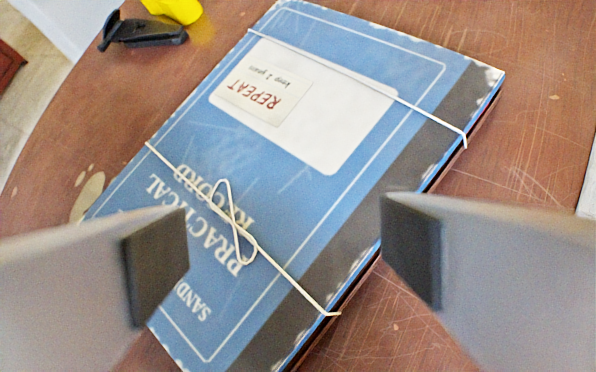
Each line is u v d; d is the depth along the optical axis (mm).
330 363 222
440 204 60
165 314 243
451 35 291
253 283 231
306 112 273
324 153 253
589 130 222
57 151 402
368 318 226
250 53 320
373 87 261
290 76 292
